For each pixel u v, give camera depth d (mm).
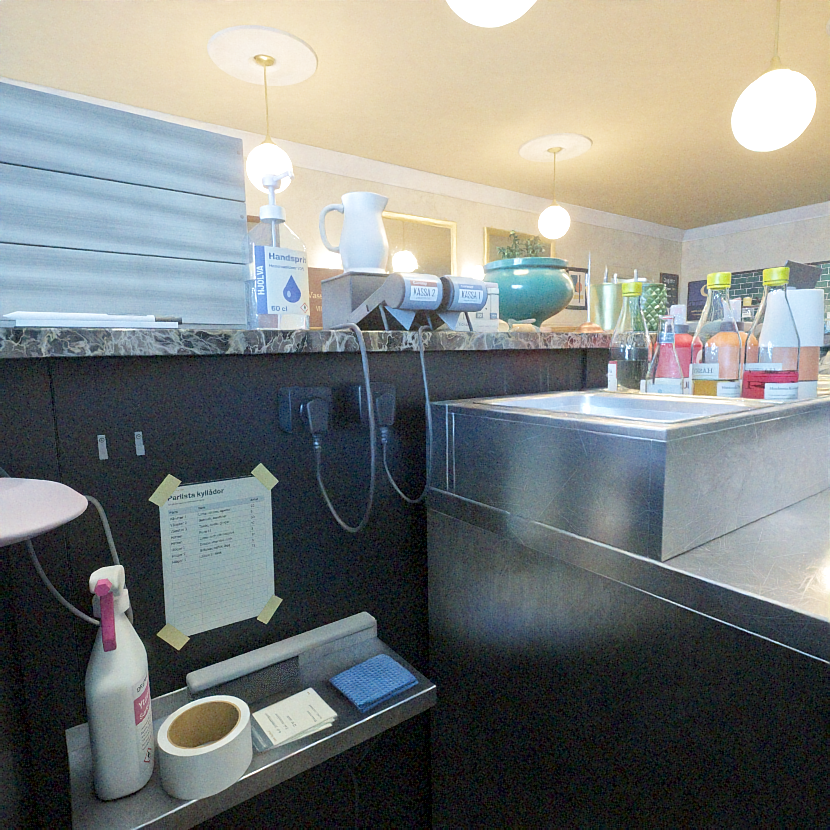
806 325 822
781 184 5477
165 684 706
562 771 669
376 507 877
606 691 603
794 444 711
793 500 725
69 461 622
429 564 873
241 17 2605
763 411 650
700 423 561
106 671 563
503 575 728
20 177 588
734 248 7123
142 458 667
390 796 945
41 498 488
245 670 717
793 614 441
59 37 2739
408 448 905
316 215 4421
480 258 5498
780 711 455
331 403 764
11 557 598
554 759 678
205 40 2789
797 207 6405
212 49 2848
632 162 4744
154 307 682
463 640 815
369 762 912
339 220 4545
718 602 491
